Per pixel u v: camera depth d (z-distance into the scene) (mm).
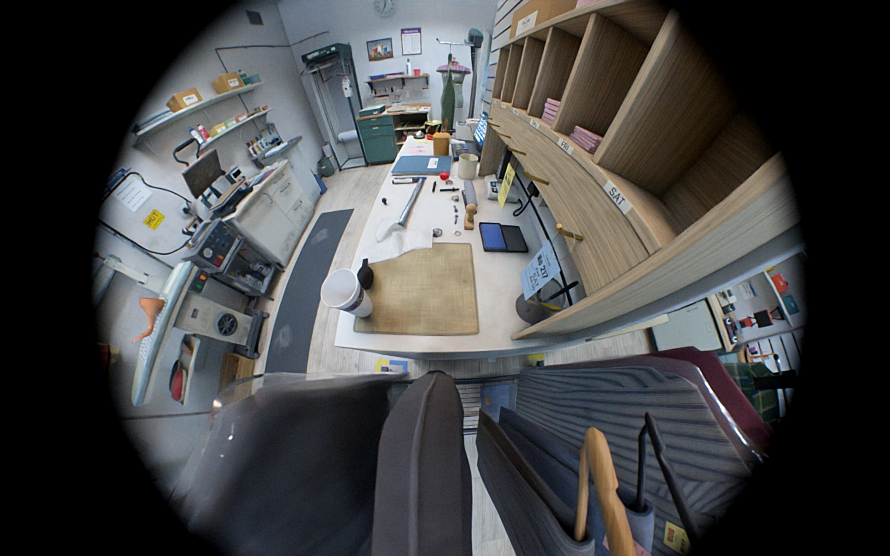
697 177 68
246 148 829
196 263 528
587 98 113
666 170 91
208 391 572
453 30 850
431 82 1524
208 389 578
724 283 60
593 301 143
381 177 2180
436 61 1241
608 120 128
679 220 106
